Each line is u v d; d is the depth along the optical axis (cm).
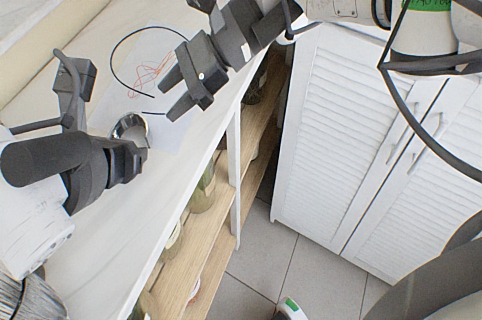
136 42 74.2
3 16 61.1
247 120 113.5
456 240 17.0
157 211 53.2
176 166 57.6
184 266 87.7
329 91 78.9
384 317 6.7
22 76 66.3
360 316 126.0
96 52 72.4
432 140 26.9
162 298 83.5
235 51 50.2
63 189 33.8
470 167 23.3
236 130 80.3
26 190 29.9
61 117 35.0
